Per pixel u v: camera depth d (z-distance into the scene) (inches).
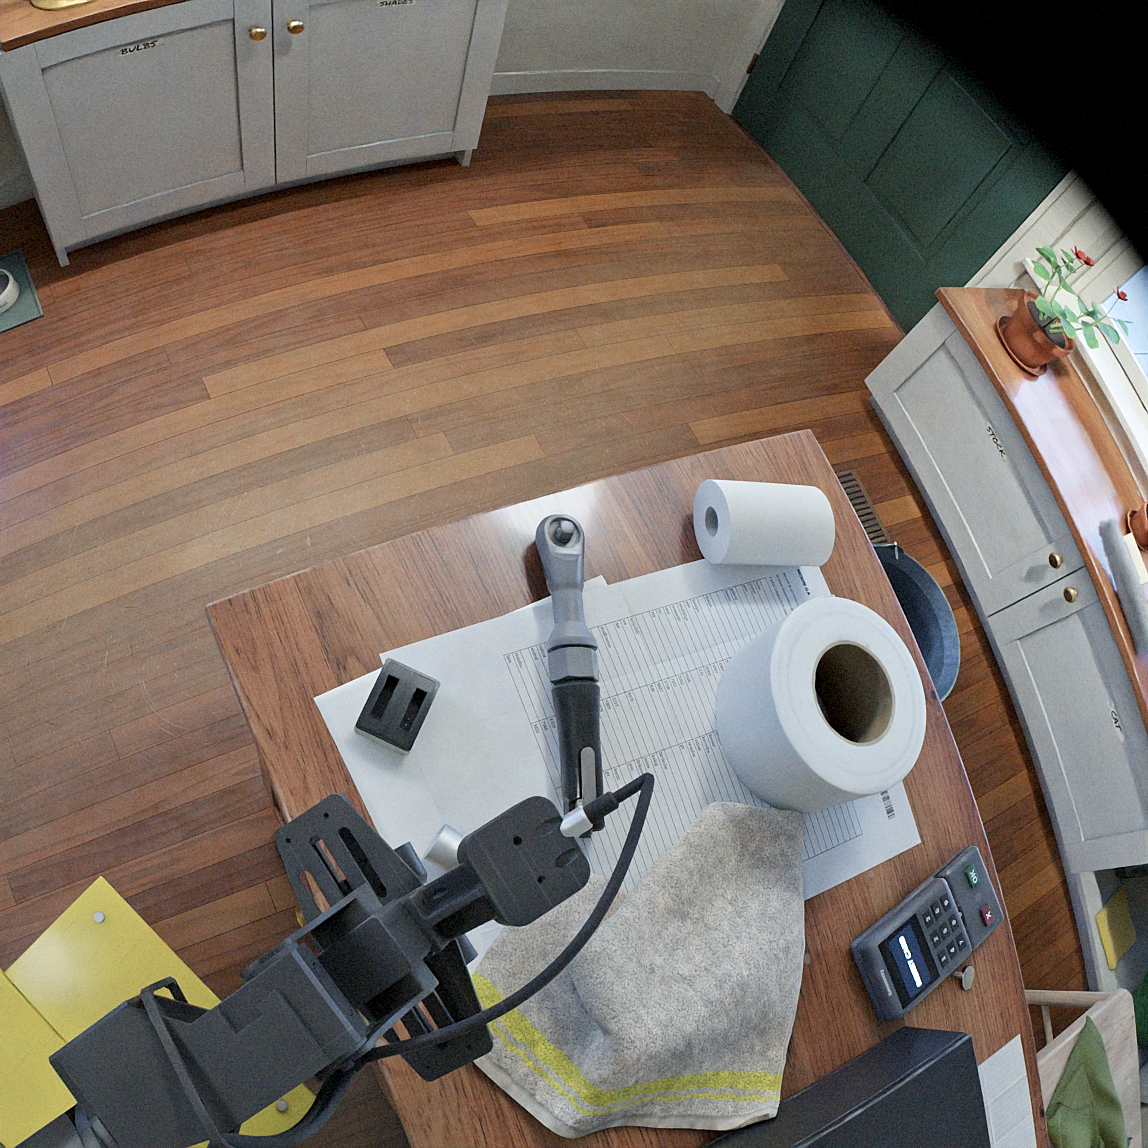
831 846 27.79
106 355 68.36
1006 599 59.43
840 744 23.87
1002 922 27.49
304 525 66.64
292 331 68.52
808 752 23.87
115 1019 14.67
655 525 28.93
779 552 26.78
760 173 71.73
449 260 69.43
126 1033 14.64
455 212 70.12
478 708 28.24
